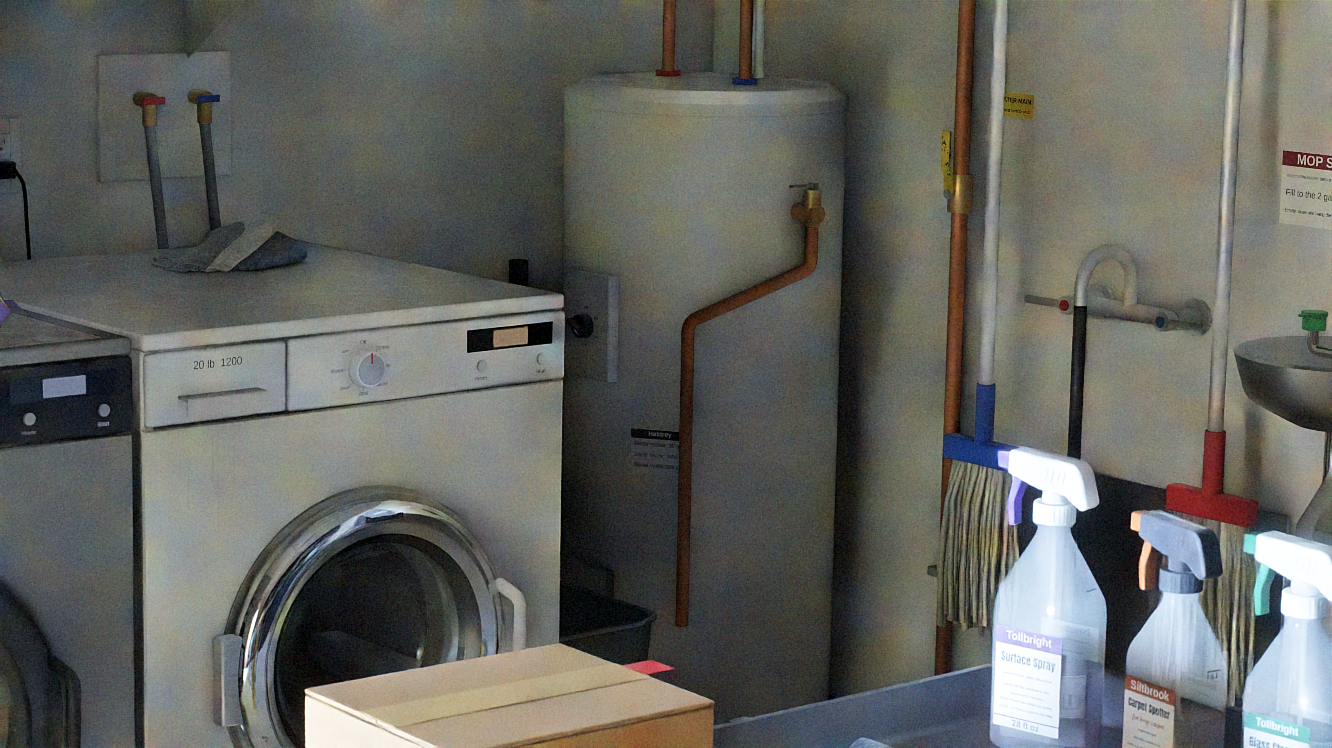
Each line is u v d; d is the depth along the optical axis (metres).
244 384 3.920
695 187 4.861
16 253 4.641
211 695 3.962
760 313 4.915
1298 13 4.459
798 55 5.315
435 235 5.149
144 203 4.774
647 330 4.919
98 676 3.846
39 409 3.731
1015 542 4.866
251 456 3.948
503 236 5.244
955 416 5.026
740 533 4.970
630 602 5.008
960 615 4.925
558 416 4.272
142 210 4.773
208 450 3.904
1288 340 4.338
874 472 5.267
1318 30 4.434
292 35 4.906
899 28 5.113
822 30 5.261
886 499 5.250
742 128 4.850
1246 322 4.591
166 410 3.849
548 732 2.160
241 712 3.959
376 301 4.138
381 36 5.018
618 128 4.893
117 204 4.743
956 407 5.024
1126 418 4.799
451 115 5.134
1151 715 2.572
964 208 4.960
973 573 4.895
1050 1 4.839
